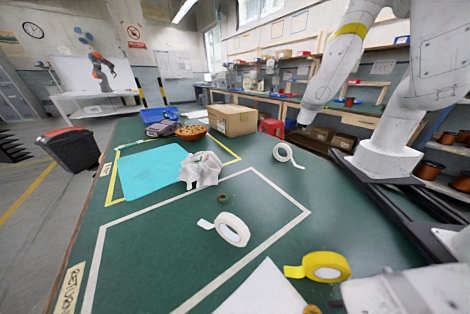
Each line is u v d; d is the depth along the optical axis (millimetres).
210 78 5075
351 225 332
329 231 320
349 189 438
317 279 238
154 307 215
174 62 5322
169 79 5471
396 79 1625
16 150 2016
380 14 1582
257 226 330
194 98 6269
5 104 3479
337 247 290
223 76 4023
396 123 380
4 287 810
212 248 288
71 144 1650
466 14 217
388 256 275
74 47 3950
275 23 2644
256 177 490
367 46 1716
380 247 290
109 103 4451
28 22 3411
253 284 238
